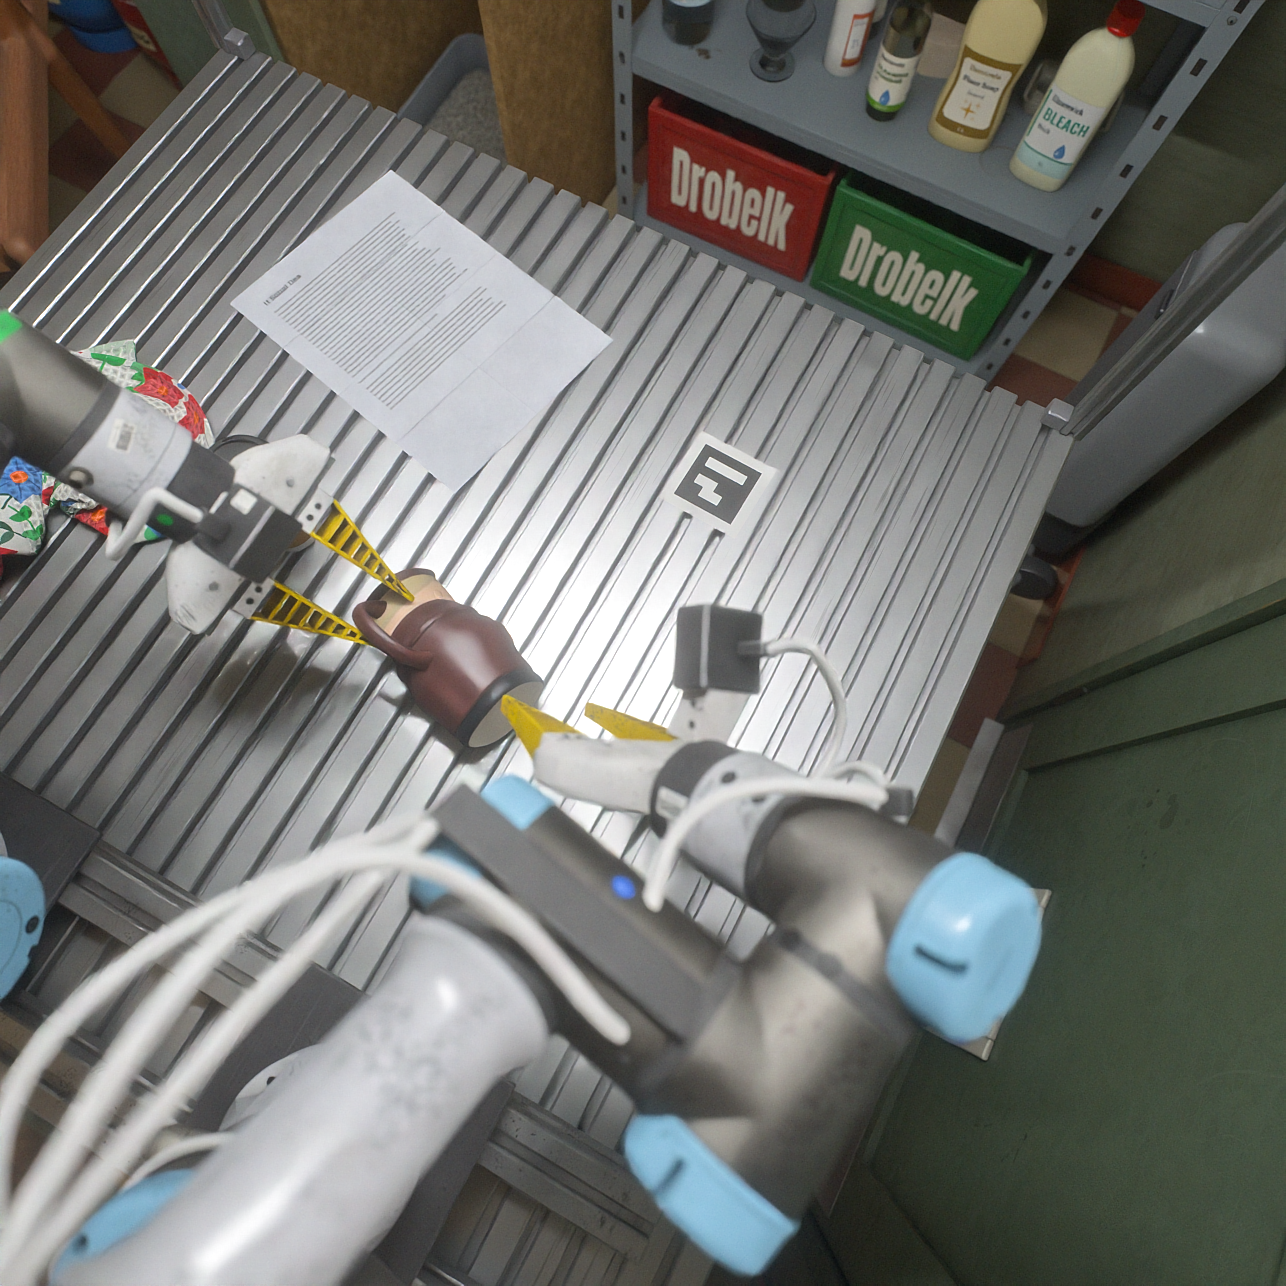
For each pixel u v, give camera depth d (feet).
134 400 1.463
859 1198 3.485
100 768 2.126
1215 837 2.518
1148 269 5.296
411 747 2.127
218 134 2.668
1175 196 4.820
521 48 4.049
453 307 2.497
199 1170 0.719
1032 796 3.967
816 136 4.314
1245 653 2.786
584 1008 0.853
